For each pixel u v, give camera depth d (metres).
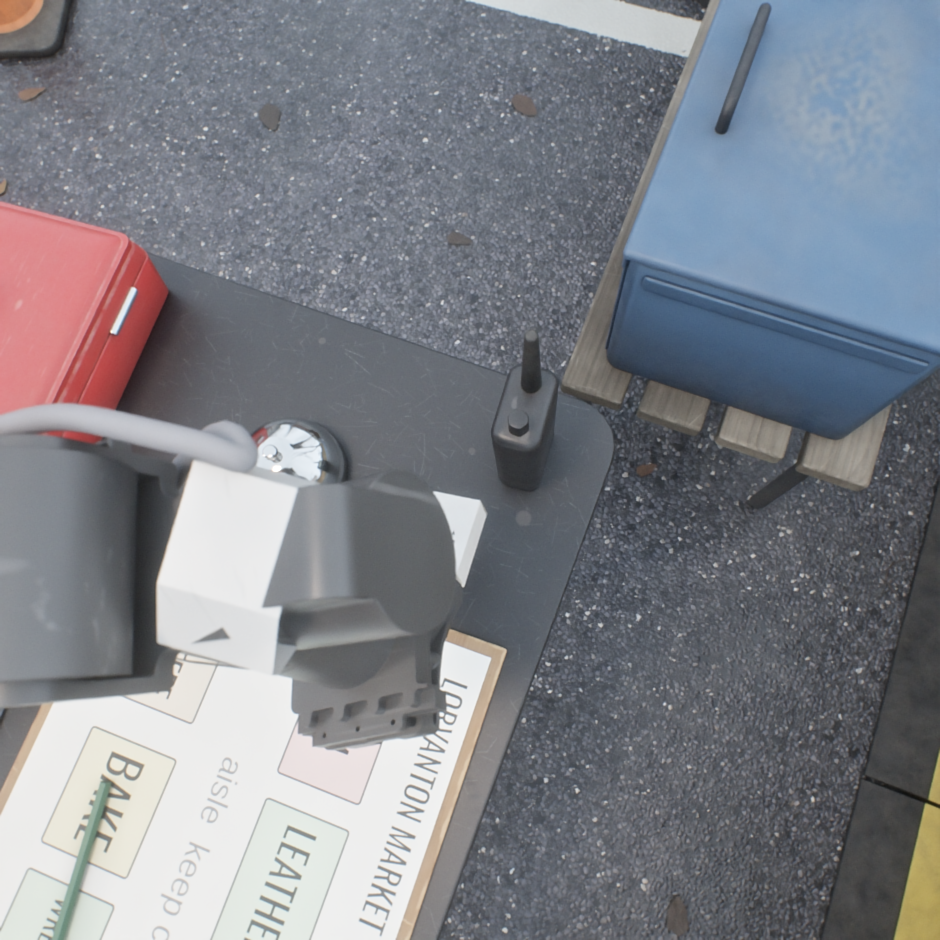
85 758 0.524
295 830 0.503
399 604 0.232
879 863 1.106
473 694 0.518
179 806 0.512
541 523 0.552
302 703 0.348
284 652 0.250
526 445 0.450
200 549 0.220
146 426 0.214
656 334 0.766
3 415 0.227
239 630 0.223
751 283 0.629
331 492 0.219
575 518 0.552
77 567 0.208
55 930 0.490
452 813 0.505
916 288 0.618
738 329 0.697
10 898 0.504
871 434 0.847
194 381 0.602
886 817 1.124
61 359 0.525
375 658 0.327
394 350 0.597
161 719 0.528
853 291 0.621
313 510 0.216
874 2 0.694
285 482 0.229
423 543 0.252
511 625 0.535
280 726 0.521
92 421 0.217
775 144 0.662
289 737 0.519
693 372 0.816
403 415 0.582
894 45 0.681
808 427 0.836
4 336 0.530
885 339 0.625
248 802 0.509
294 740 0.518
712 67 0.688
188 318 0.617
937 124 0.656
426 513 0.258
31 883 0.505
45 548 0.203
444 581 0.259
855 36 0.686
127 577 0.226
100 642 0.209
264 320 0.612
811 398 0.770
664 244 0.644
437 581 0.255
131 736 0.526
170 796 0.514
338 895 0.491
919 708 1.157
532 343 0.393
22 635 0.195
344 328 0.605
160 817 0.511
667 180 0.660
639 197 0.947
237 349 0.607
